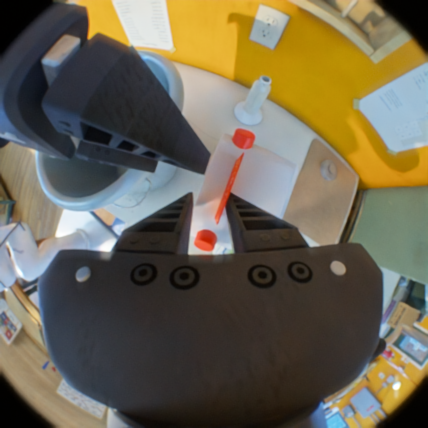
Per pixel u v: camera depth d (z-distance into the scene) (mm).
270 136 433
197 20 194
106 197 155
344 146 405
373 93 162
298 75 270
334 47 132
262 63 290
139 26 217
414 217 226
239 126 424
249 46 247
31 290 860
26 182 1081
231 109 418
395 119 162
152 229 79
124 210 419
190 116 412
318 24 100
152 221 77
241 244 64
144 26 219
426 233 166
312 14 83
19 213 1092
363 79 153
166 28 231
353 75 164
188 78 399
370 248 385
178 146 61
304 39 156
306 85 287
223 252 354
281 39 186
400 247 257
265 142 433
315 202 454
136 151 55
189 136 65
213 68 383
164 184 402
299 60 222
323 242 467
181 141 61
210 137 421
